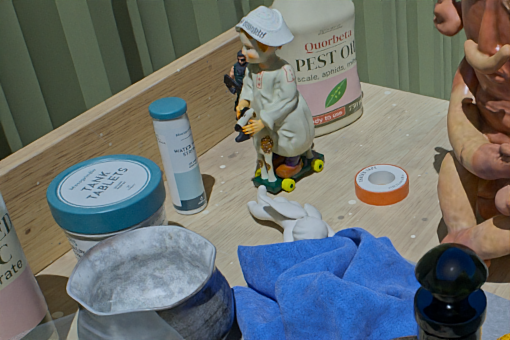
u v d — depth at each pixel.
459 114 0.661
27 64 0.802
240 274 0.691
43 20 0.808
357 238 0.658
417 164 0.834
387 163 0.835
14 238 0.553
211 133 0.853
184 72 0.792
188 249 0.607
